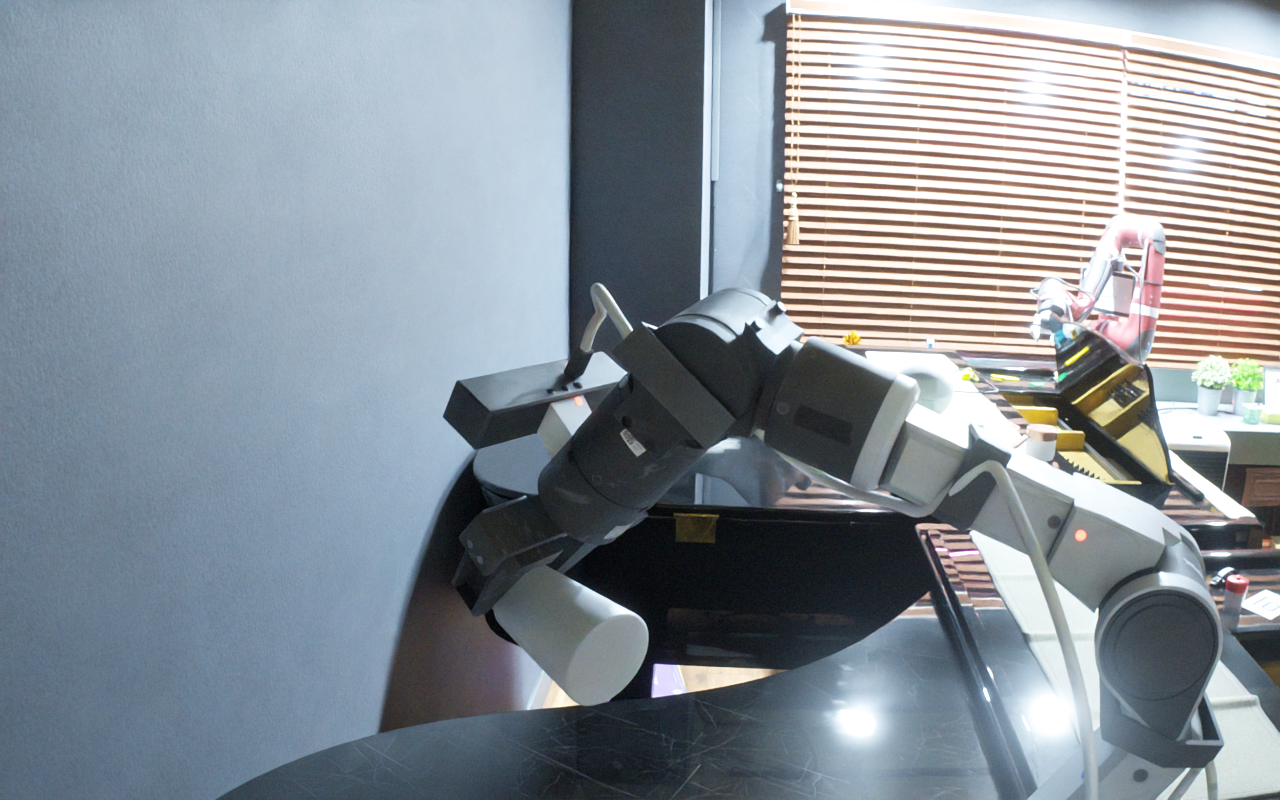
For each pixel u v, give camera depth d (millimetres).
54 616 703
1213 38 3344
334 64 1251
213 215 971
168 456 905
